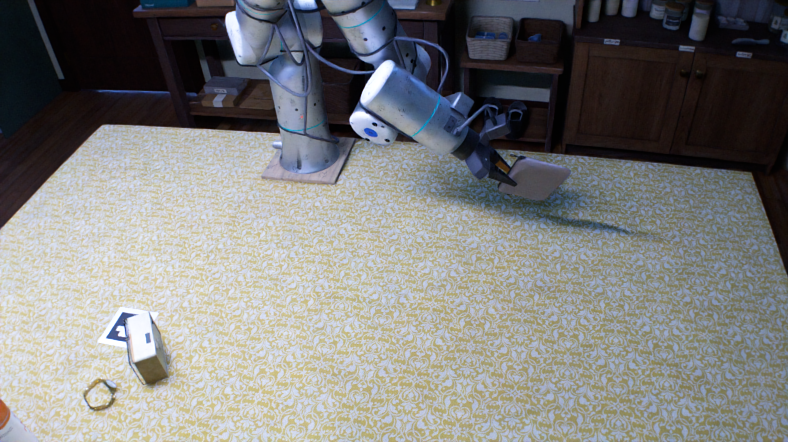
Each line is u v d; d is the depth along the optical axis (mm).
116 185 1557
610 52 2405
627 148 2688
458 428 973
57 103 3618
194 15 2547
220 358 1111
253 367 1092
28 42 3384
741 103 2402
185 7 2559
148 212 1459
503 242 1297
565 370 1042
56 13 3344
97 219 1453
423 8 2331
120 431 1000
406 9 2330
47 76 3585
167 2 2565
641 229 1297
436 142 1115
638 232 1291
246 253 1324
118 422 1014
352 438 972
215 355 1117
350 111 2878
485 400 1009
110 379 1085
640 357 1048
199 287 1254
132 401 1046
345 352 1105
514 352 1080
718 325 1085
